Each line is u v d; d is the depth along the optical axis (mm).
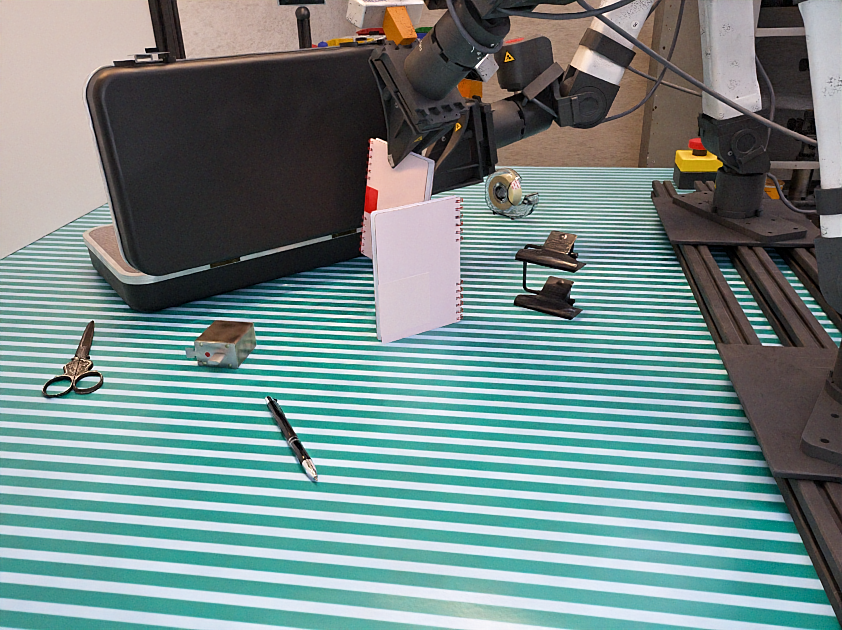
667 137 2517
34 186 1114
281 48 2133
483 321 833
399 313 785
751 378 637
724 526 524
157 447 627
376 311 780
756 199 989
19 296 930
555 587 476
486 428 640
